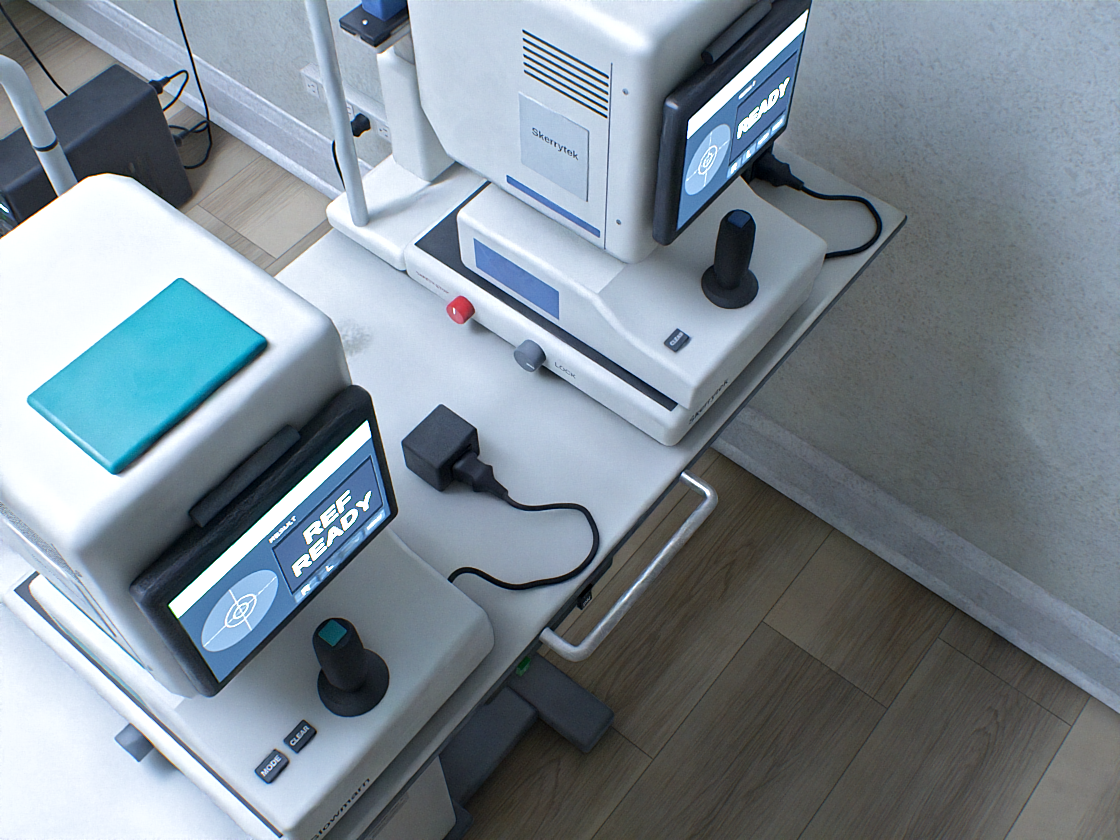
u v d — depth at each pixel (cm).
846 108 142.5
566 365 123.1
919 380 166.8
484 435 123.7
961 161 136.7
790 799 176.9
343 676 91.5
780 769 179.3
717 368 114.5
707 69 93.9
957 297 151.4
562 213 109.4
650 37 89.0
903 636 190.6
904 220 140.4
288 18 211.9
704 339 115.2
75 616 96.8
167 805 103.5
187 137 251.9
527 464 121.8
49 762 105.6
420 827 154.6
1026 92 125.2
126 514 68.2
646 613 193.0
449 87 107.8
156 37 250.1
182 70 229.4
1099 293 136.5
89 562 68.2
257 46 226.0
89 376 71.4
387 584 100.7
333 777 93.0
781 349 129.5
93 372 71.5
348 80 212.7
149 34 250.9
